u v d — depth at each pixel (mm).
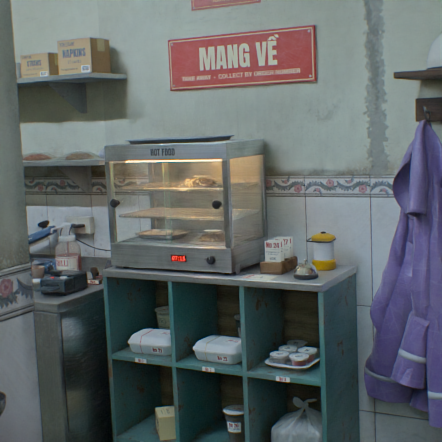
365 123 2768
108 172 2936
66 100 3255
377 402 2881
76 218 3399
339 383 2710
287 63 2867
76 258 3232
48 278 3001
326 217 2884
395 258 2679
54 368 2886
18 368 1245
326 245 2768
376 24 2704
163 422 2987
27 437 1267
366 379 2823
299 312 2969
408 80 2677
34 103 3478
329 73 2808
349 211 2839
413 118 2685
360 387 2906
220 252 2748
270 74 2905
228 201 2707
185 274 2817
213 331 3116
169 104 3144
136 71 3200
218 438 2989
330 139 2838
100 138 3329
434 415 2558
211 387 3111
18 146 1235
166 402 3322
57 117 3426
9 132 1217
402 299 2673
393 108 2714
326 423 2610
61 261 3219
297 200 2931
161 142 2845
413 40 2652
